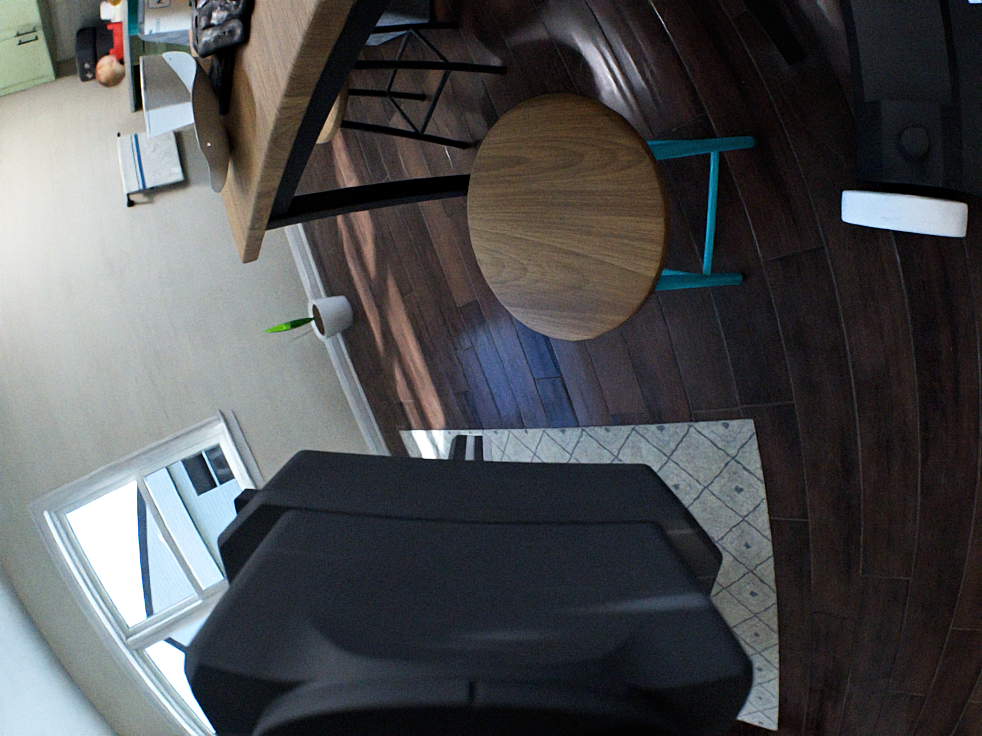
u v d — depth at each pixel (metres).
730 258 0.743
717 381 0.865
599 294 0.483
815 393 0.702
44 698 0.917
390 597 0.056
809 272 0.636
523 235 0.538
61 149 1.437
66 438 1.479
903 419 0.574
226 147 0.384
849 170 0.513
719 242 0.747
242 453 2.068
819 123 0.516
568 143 0.429
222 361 2.060
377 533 0.071
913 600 0.607
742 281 0.732
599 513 0.080
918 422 0.551
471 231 0.602
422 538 0.071
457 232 1.326
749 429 0.836
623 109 0.770
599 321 0.497
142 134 1.711
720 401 0.875
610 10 0.676
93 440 1.575
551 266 0.524
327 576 0.058
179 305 1.926
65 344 1.510
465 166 1.180
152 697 1.485
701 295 0.821
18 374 1.324
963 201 0.382
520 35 0.852
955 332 0.459
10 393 1.286
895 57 0.286
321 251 2.266
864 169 0.387
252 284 2.195
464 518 0.077
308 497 0.077
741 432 0.854
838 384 0.660
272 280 2.272
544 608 0.056
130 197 1.743
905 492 0.597
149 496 1.781
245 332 2.153
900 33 0.264
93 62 1.306
